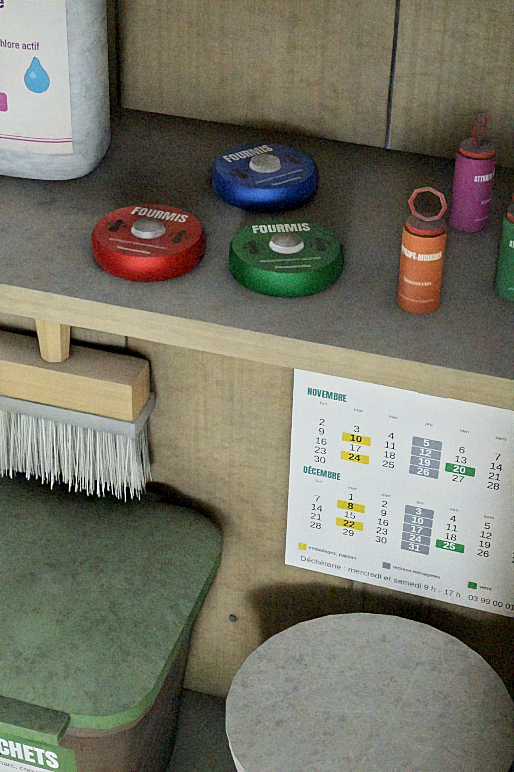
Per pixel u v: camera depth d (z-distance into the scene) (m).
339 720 1.092
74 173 0.945
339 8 0.956
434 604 1.213
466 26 0.938
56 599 1.089
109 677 1.046
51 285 0.851
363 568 1.204
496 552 1.155
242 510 1.218
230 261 0.859
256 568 1.250
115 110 1.038
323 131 1.008
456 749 1.071
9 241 0.890
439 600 1.209
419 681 1.124
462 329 0.823
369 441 1.134
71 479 1.191
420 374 0.800
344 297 0.847
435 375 0.798
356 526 1.183
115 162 0.975
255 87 1.005
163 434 1.199
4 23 0.886
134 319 0.837
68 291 0.846
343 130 1.003
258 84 1.003
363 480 1.157
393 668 1.135
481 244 0.899
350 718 1.094
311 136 1.013
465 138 0.980
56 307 0.849
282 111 1.009
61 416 1.147
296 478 1.175
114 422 1.134
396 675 1.129
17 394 1.151
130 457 1.159
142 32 1.007
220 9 0.981
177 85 1.022
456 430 1.105
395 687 1.120
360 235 0.904
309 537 1.204
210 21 0.988
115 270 0.855
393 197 0.944
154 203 0.931
